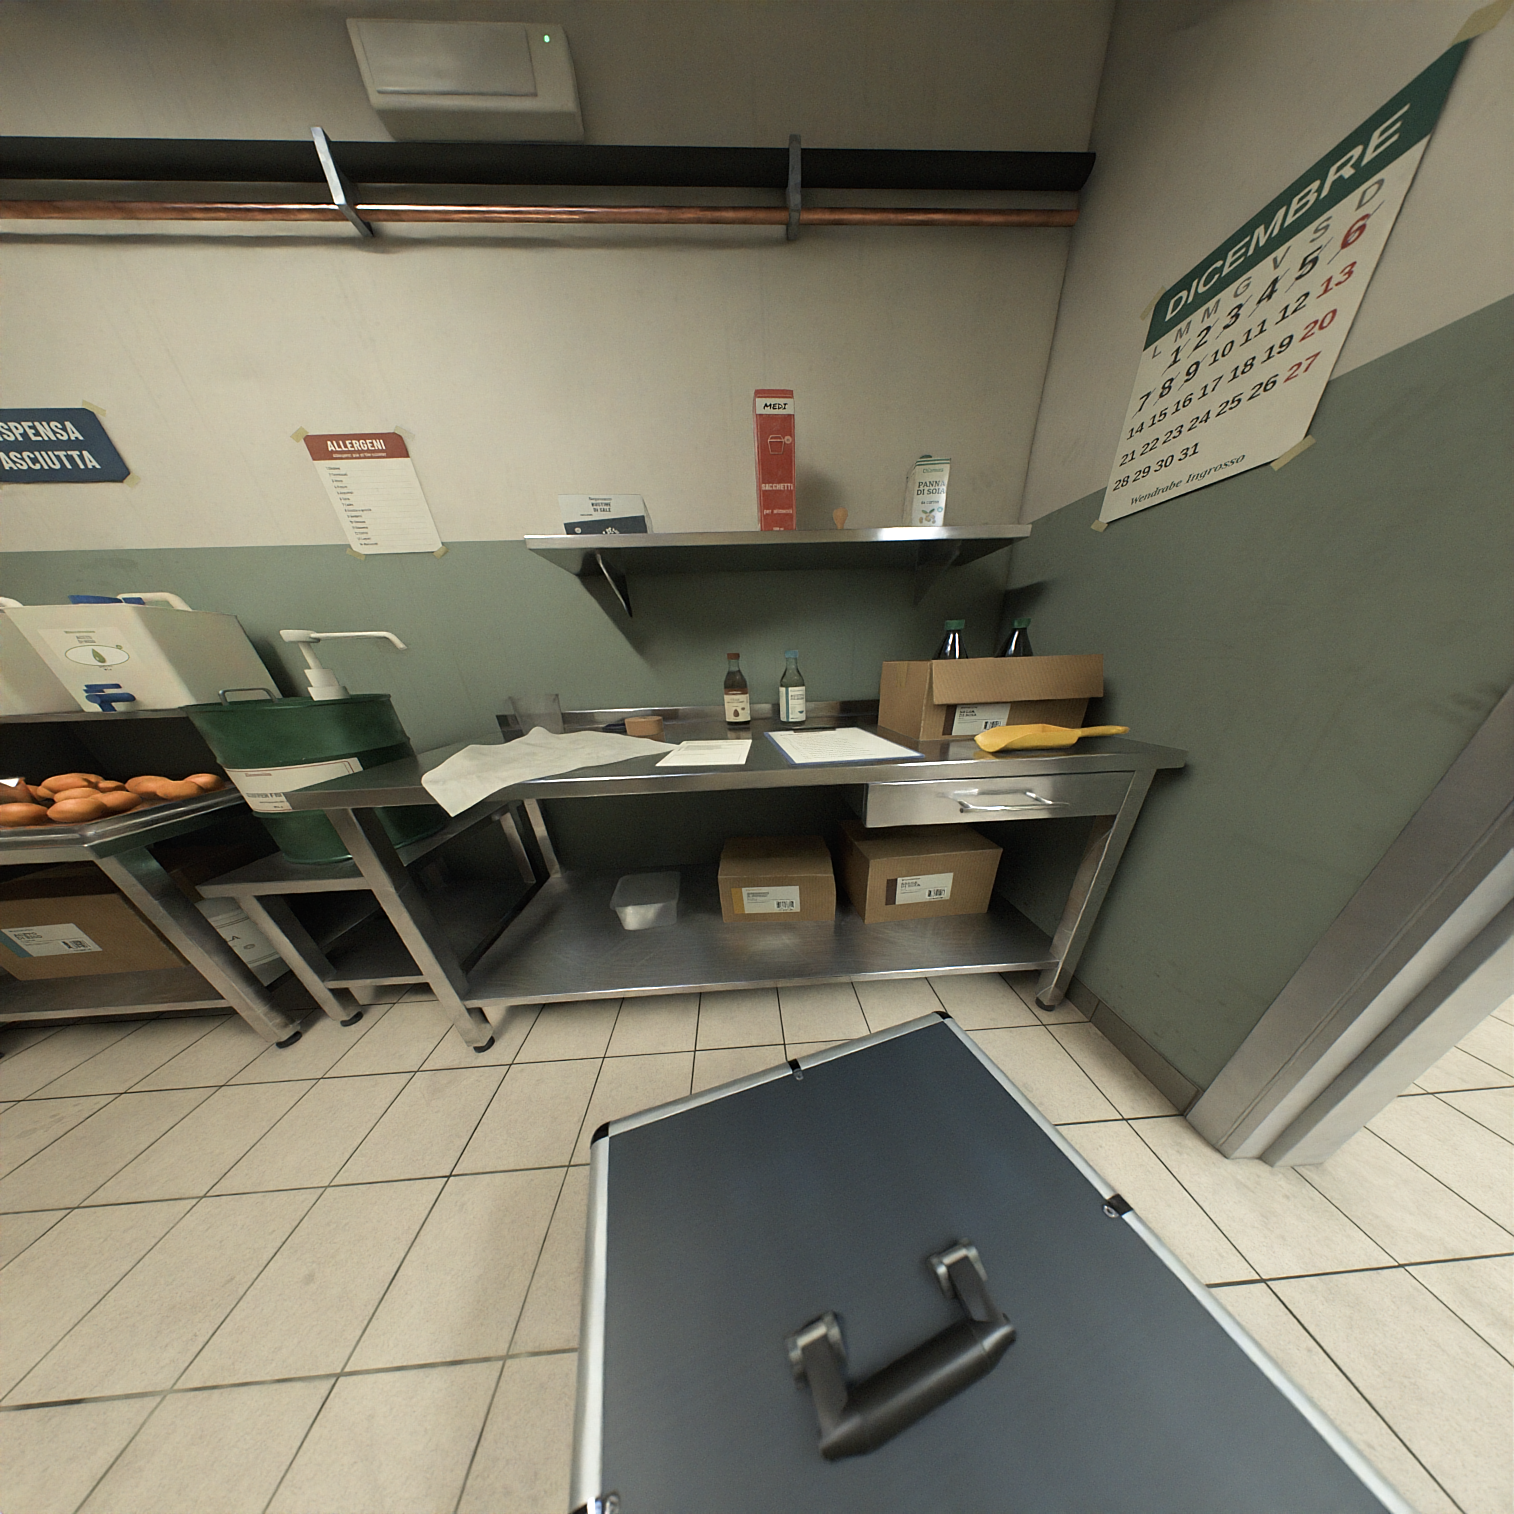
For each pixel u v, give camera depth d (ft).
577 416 2.874
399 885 2.306
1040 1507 0.863
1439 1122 2.302
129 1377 1.611
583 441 2.936
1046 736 2.093
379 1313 1.750
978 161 2.344
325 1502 1.352
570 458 2.974
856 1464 0.916
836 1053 1.871
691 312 2.680
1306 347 1.636
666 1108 1.666
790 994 3.348
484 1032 2.906
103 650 2.633
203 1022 3.280
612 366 2.772
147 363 2.639
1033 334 2.823
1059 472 2.885
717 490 3.108
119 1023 3.299
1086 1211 1.316
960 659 2.362
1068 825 3.069
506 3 2.139
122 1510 1.351
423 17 2.143
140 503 2.946
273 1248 1.961
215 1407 1.537
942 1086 1.715
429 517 3.066
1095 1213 1.311
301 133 2.281
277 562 3.148
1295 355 1.668
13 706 2.750
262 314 2.574
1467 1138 2.224
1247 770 1.955
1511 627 1.265
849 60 2.280
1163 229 2.117
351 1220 2.052
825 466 3.081
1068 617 2.912
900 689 2.778
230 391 2.718
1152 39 2.095
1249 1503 0.860
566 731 3.492
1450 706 1.385
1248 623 1.905
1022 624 2.610
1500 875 1.336
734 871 3.299
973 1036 2.922
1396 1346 1.577
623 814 4.284
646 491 3.085
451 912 3.813
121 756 3.724
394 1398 1.543
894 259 2.627
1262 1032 1.962
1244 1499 0.864
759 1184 1.414
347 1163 2.294
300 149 2.188
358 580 3.230
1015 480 3.190
